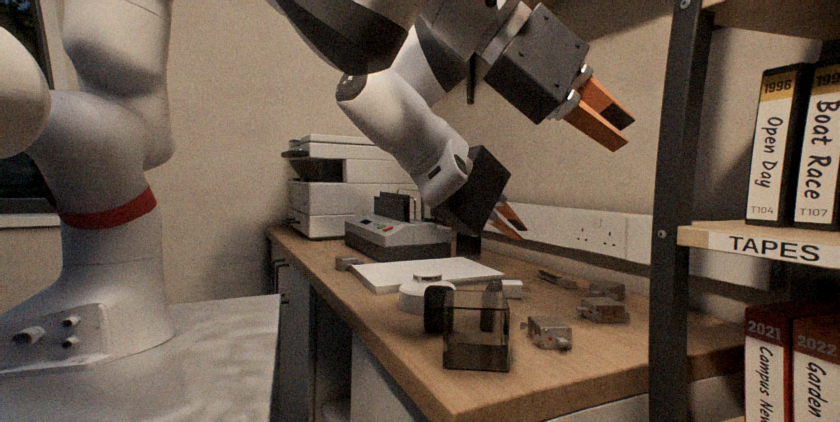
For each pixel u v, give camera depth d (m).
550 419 0.497
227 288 1.832
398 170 1.617
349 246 1.392
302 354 1.266
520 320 0.701
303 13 0.328
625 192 0.924
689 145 0.498
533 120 0.437
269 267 1.898
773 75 0.505
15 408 0.577
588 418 0.522
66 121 0.603
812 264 0.408
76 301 0.682
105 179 0.660
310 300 1.179
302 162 1.922
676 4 0.500
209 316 0.869
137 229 0.709
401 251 1.115
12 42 0.323
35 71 0.326
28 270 1.576
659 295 0.520
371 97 0.507
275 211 1.888
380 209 1.341
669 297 0.510
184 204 1.739
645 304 0.816
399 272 0.949
